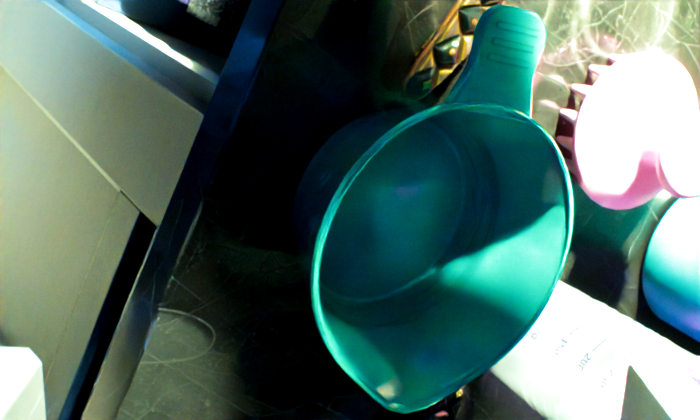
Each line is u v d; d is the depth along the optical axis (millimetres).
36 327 615
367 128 440
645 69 514
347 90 467
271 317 488
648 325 622
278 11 440
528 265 490
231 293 473
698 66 570
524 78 434
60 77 671
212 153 453
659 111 517
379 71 472
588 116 510
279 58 446
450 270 513
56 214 634
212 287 467
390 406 457
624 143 515
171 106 527
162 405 475
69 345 554
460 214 515
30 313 628
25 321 631
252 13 457
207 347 476
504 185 492
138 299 474
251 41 451
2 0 829
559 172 464
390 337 490
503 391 580
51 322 598
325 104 464
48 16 724
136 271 535
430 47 463
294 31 445
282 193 469
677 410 135
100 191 589
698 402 137
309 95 459
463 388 544
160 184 514
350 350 457
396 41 471
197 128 498
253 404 500
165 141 522
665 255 584
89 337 536
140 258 534
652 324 623
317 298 418
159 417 476
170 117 525
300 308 494
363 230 491
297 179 470
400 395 463
